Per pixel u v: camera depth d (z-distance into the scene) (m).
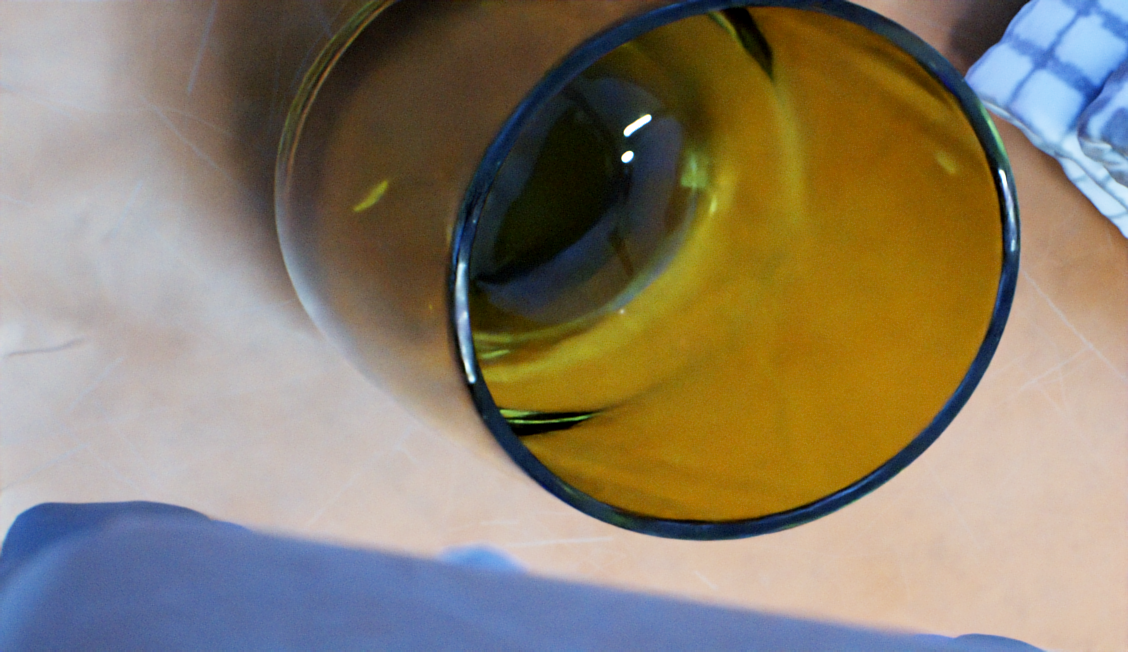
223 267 0.395
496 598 0.052
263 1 0.385
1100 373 0.475
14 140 0.375
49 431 0.391
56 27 0.373
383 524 0.420
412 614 0.051
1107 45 0.421
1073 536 0.484
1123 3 0.422
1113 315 0.472
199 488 0.404
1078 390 0.474
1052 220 0.460
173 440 0.400
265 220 0.396
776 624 0.054
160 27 0.380
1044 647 0.489
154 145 0.385
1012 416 0.469
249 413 0.404
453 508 0.425
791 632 0.054
